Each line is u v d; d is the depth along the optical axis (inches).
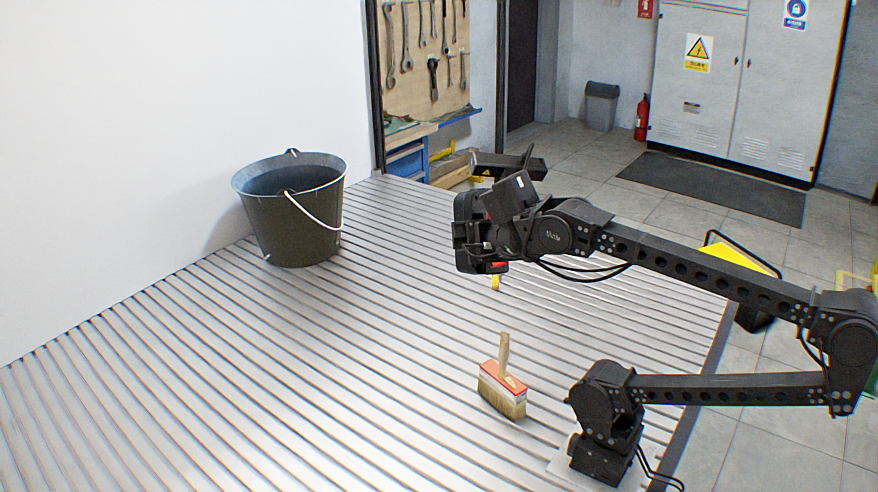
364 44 68.80
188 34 48.11
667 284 51.66
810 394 21.57
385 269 55.25
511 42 190.44
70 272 44.38
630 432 29.89
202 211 56.09
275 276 54.74
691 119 174.31
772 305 21.59
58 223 42.20
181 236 54.62
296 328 46.66
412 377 41.76
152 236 51.55
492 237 31.88
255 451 34.31
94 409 36.49
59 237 42.60
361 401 38.89
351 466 33.53
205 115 52.92
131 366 41.39
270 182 59.63
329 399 39.03
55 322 43.91
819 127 146.10
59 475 30.36
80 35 38.80
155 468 32.16
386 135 104.63
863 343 18.17
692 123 174.67
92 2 38.63
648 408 37.59
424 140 112.22
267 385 40.20
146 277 52.09
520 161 32.25
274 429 36.20
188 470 32.34
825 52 135.36
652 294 50.23
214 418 36.83
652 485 31.36
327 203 53.22
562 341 44.61
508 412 36.73
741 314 97.82
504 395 36.47
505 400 36.62
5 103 35.02
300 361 43.48
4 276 38.52
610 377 29.68
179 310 48.87
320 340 45.57
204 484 31.45
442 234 61.72
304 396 39.34
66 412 36.40
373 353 43.79
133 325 46.53
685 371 40.77
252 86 56.74
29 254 40.27
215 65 51.97
